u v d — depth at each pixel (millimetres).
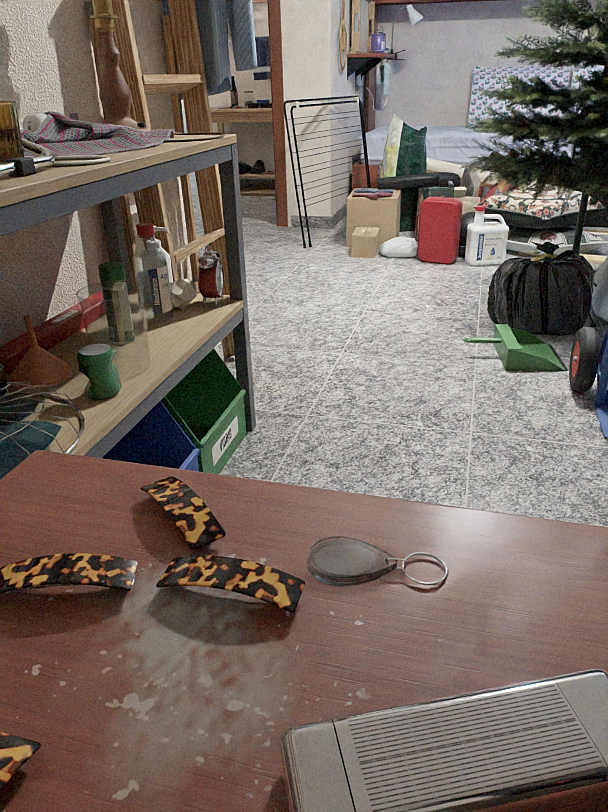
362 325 2461
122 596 373
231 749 286
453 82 4711
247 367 1648
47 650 338
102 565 376
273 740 290
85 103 1464
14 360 1195
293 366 2126
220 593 374
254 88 5182
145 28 1678
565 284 2223
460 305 2652
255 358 2192
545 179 2207
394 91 4841
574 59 2045
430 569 388
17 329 1323
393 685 315
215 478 481
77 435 982
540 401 1868
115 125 1236
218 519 436
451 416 1797
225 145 1360
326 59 3592
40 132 1178
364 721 269
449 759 253
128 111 1361
